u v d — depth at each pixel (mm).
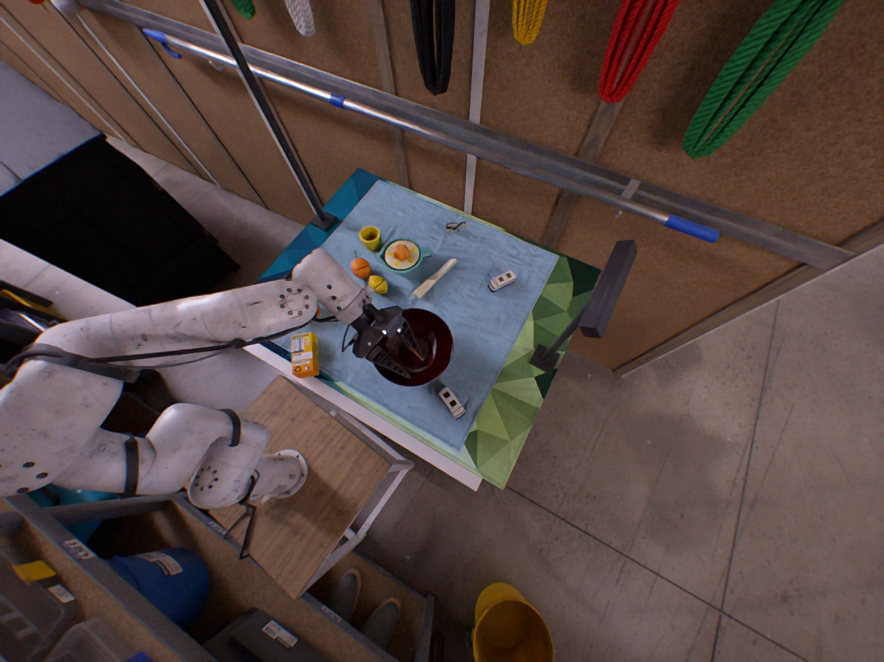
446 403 733
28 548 602
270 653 695
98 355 377
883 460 1488
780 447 1518
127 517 931
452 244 938
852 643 1246
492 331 831
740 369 1664
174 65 1328
